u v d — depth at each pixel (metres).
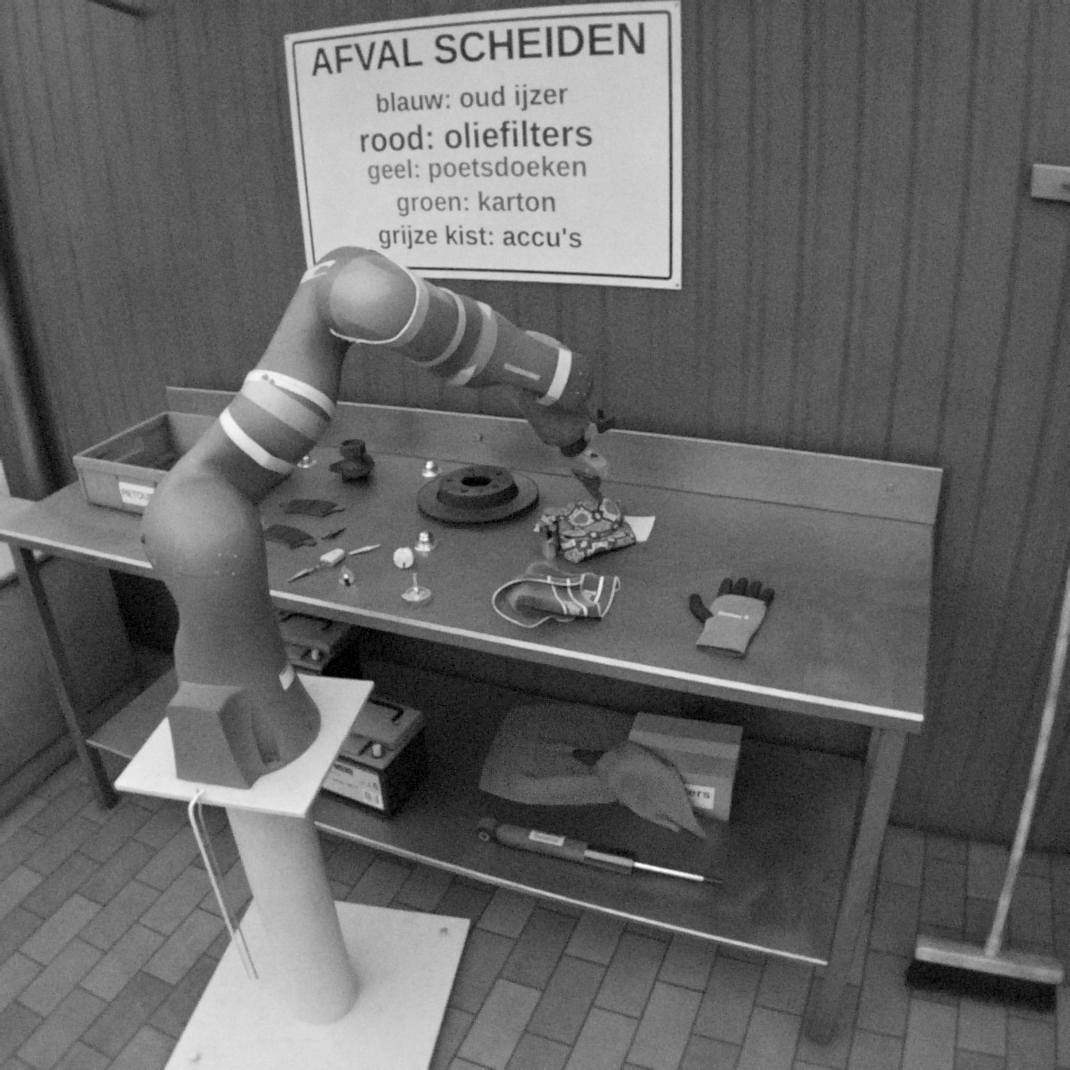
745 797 1.972
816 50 1.523
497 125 1.807
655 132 1.697
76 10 2.054
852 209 1.625
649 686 2.273
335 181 1.999
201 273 2.257
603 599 1.569
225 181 2.112
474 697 2.343
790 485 1.857
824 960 1.567
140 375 2.491
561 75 1.713
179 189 2.172
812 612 1.508
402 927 1.953
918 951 1.699
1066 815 1.973
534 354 1.481
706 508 1.877
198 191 2.154
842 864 1.775
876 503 1.801
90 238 2.353
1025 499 1.723
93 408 2.626
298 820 1.511
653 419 1.966
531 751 2.142
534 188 1.838
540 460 2.057
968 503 1.774
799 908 1.683
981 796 2.042
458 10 1.731
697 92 1.638
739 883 1.752
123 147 2.182
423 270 2.014
